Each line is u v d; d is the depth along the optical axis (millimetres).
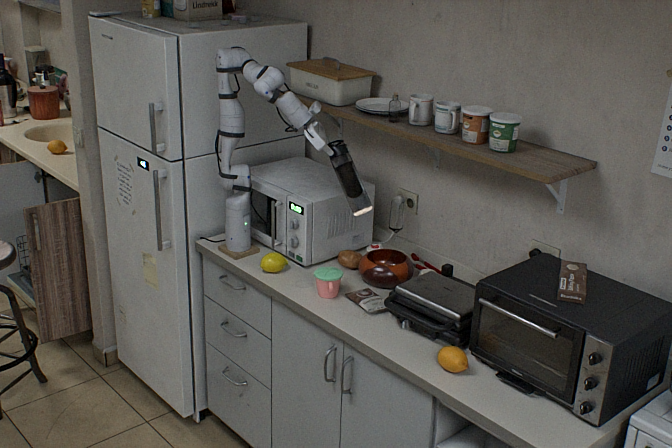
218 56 2770
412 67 2853
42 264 3672
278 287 2766
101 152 3402
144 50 2902
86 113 3411
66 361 3919
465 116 2482
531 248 2623
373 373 2474
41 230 3615
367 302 2621
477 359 2370
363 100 2886
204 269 3154
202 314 3285
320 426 2777
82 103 3385
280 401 2945
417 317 2413
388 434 2489
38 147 4236
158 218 3031
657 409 2051
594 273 2326
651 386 2198
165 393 3484
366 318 2581
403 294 2533
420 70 2827
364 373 2510
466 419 2435
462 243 2869
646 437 2004
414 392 2345
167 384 3445
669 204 2230
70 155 4125
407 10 2807
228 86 2785
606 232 2405
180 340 3251
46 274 3701
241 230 2955
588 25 2290
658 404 2072
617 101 2277
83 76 3350
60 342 4081
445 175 2854
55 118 4774
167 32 2872
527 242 2643
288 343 2809
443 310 2424
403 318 2511
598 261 2451
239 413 3214
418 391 2330
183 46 2835
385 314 2610
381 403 2479
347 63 3111
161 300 3292
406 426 2411
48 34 5286
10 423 3453
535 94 2483
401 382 2380
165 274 3205
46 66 5047
